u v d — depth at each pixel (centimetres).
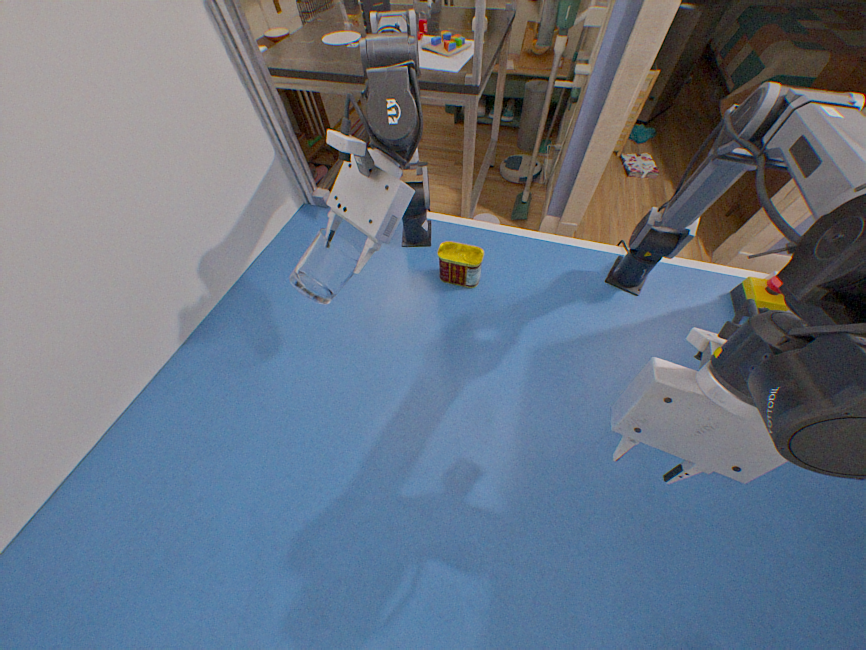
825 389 16.3
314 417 55.4
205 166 60.1
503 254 76.2
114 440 54.1
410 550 44.7
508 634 39.7
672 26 229.5
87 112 43.1
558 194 176.0
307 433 53.9
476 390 57.5
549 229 195.8
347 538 45.6
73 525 47.3
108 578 43.7
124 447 53.4
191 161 57.5
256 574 43.6
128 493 49.5
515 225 212.0
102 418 53.8
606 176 240.2
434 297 69.5
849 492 47.3
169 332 61.2
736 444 26.7
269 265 76.0
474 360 60.8
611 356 60.6
